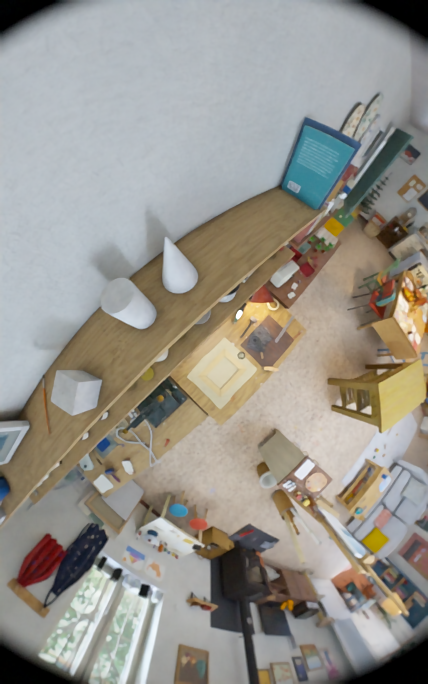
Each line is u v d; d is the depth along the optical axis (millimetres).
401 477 1180
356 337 2053
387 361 1964
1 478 207
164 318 326
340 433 1773
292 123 191
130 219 228
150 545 1018
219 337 1151
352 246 2434
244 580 757
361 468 1609
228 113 132
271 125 183
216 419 1041
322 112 167
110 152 112
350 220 2031
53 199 110
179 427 1066
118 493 1348
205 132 154
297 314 2123
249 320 1174
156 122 106
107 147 104
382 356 1878
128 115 81
